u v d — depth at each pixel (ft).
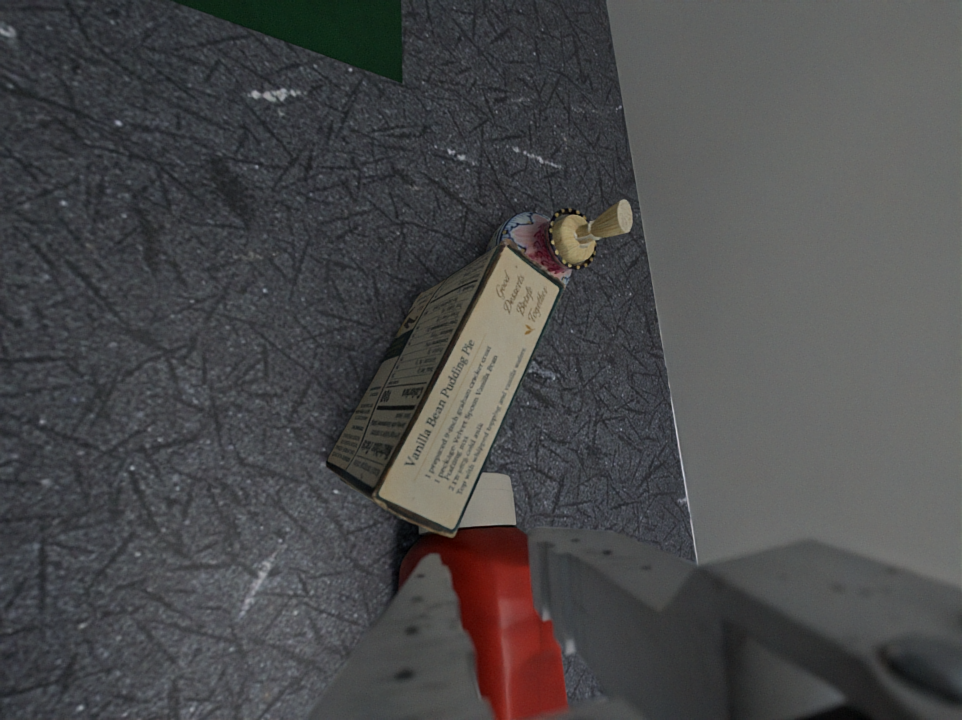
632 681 0.198
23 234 0.516
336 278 0.704
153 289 0.577
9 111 0.517
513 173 0.911
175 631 0.562
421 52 0.818
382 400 0.578
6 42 0.520
